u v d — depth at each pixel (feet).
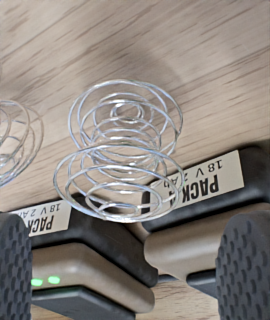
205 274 0.531
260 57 0.389
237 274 0.254
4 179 0.399
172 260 0.515
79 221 0.612
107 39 0.379
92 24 0.365
